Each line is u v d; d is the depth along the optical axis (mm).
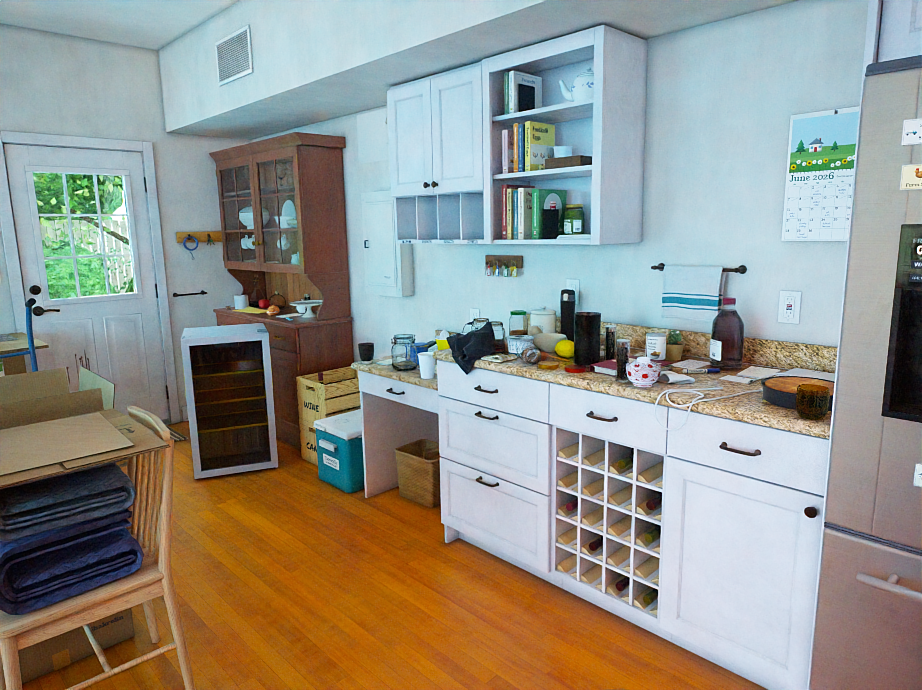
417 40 2504
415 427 3579
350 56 2834
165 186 4573
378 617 2344
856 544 1446
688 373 2228
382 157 3808
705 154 2388
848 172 2048
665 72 2457
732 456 1825
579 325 2346
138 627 2313
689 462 1928
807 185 2140
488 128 2740
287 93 3337
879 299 1347
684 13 2196
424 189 3094
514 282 3175
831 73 2054
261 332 3714
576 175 2698
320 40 2986
